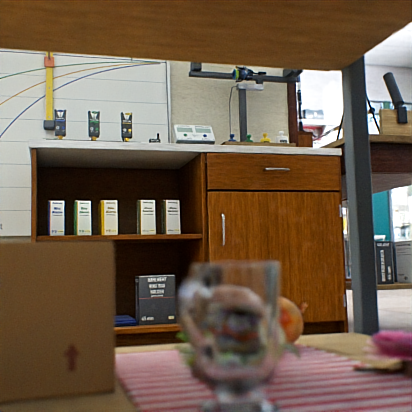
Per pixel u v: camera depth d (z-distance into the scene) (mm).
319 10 849
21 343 595
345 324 2442
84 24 877
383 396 556
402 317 3326
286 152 2430
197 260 2399
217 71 2874
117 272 2623
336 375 662
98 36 924
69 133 2634
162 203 2365
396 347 644
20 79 2600
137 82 2743
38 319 603
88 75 2684
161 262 2682
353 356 811
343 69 1121
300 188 2428
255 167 2383
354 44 988
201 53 1011
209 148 2340
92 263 628
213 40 953
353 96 1095
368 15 871
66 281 616
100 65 2703
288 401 546
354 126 1089
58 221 2226
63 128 2456
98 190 2636
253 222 2357
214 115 2847
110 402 576
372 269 1070
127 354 860
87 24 877
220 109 2859
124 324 2268
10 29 888
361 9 850
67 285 616
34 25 875
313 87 9082
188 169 2554
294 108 2963
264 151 2403
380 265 2592
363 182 1082
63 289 615
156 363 775
